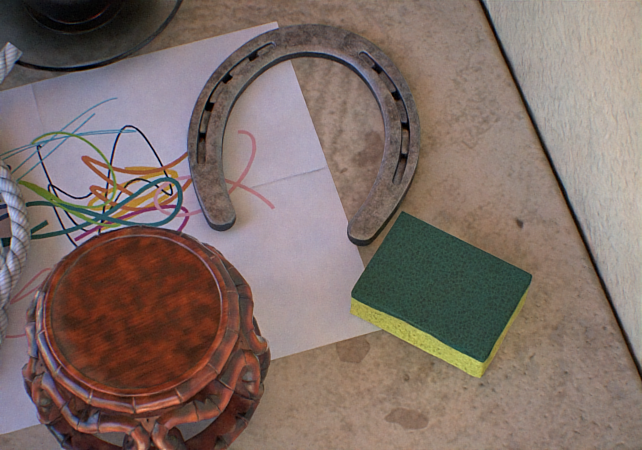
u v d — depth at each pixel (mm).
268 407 890
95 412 815
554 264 932
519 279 901
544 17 912
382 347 907
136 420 812
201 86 986
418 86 987
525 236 940
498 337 887
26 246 920
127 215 944
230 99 973
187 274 833
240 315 837
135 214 945
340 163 962
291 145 967
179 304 826
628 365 904
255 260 931
